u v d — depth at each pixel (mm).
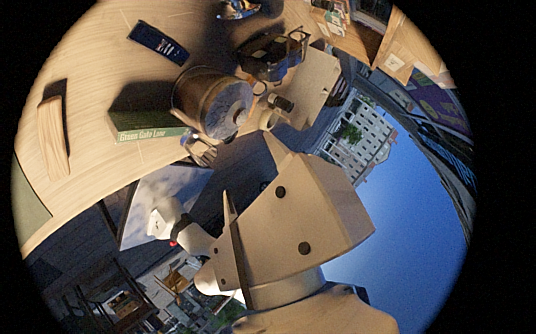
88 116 120
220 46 206
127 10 60
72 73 65
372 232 66
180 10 108
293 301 70
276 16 188
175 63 170
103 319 918
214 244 147
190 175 643
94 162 164
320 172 70
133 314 1027
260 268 88
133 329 940
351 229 54
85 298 830
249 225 102
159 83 181
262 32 235
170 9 98
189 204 794
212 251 151
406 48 120
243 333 62
